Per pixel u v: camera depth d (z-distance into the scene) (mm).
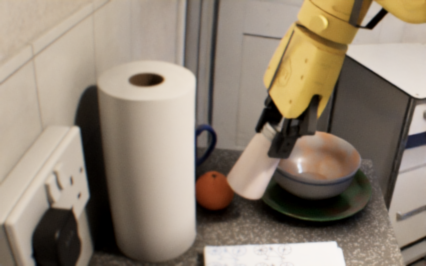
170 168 484
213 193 622
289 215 682
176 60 995
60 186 331
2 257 266
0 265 269
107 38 509
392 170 1466
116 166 458
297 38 543
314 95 549
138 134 442
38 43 331
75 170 373
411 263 1970
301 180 655
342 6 506
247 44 1800
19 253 269
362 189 768
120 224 497
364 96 1517
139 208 482
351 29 531
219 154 773
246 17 1734
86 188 403
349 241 665
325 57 523
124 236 504
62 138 357
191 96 483
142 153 453
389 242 686
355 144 1595
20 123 313
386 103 1444
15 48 303
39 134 350
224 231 612
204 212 634
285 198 705
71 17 393
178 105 461
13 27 296
